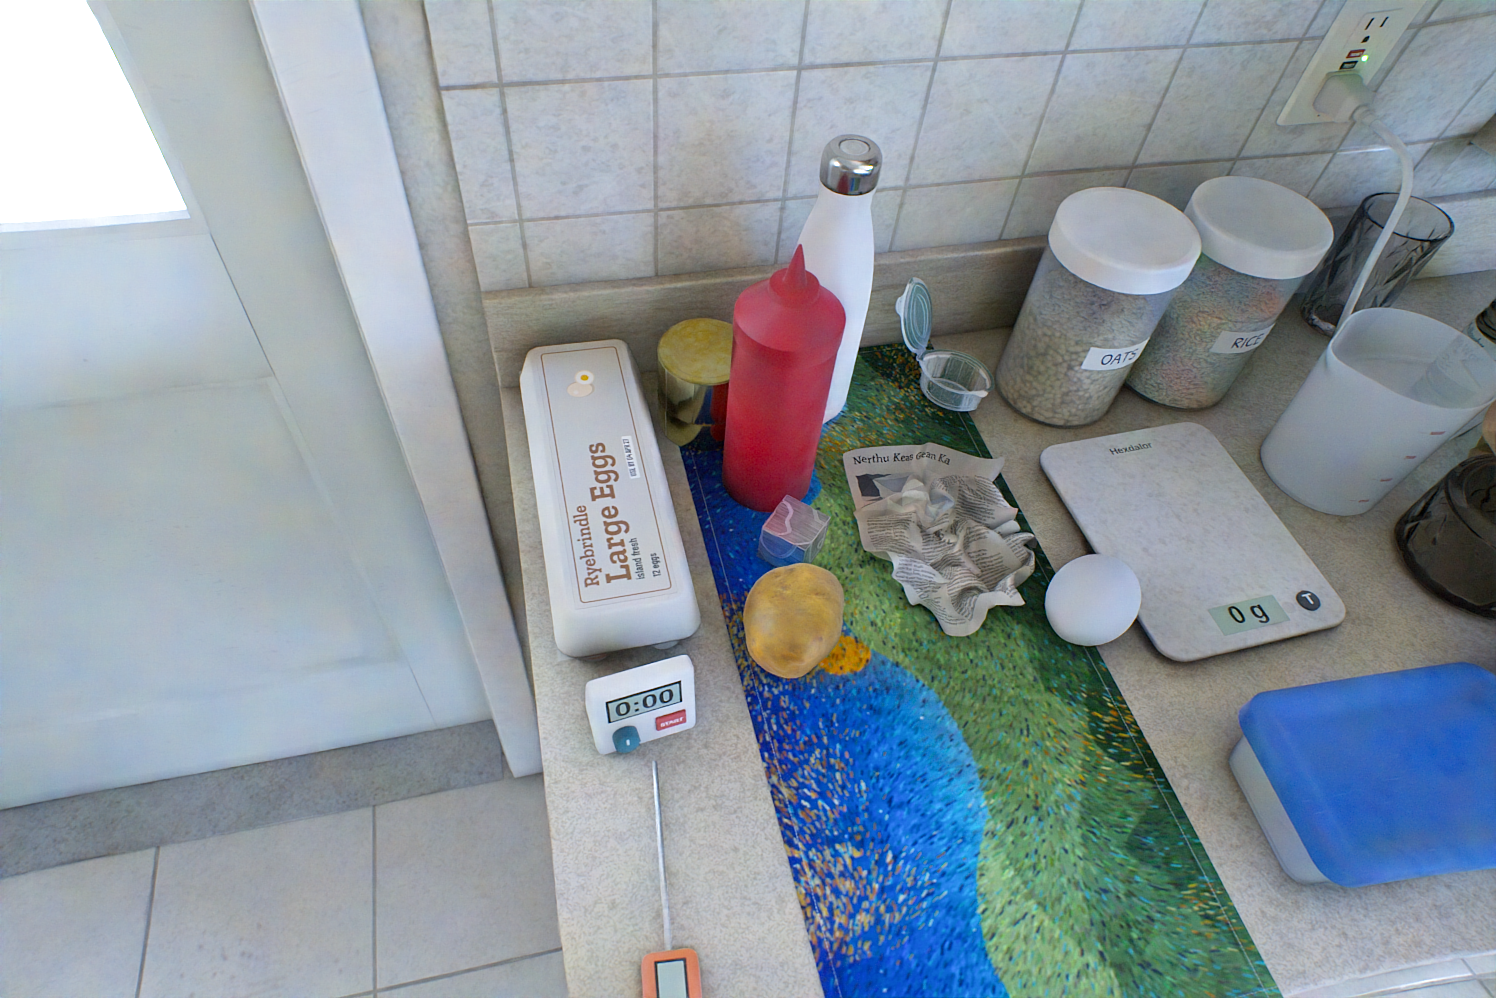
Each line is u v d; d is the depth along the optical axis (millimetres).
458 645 1387
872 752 641
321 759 1547
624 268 779
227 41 670
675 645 684
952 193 797
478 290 773
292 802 1500
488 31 606
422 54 616
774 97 689
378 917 1406
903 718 658
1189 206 774
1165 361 840
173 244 784
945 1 661
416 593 1257
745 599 712
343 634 1298
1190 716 675
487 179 688
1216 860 611
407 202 692
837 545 750
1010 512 749
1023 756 647
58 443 923
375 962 1368
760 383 651
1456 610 747
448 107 640
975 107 736
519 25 608
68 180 738
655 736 637
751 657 681
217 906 1401
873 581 730
